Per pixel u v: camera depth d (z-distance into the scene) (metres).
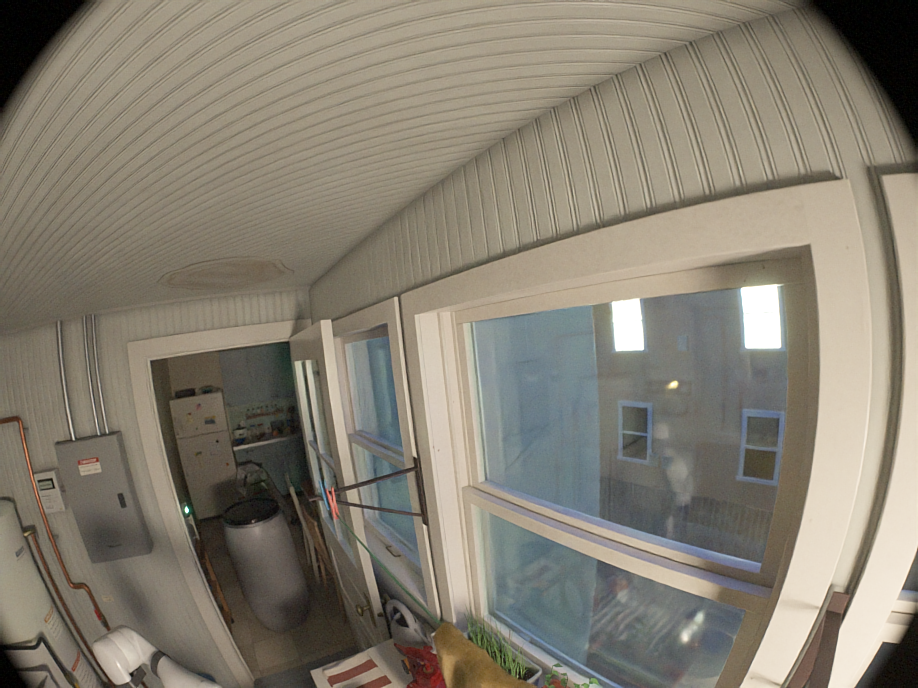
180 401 3.692
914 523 0.136
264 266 1.206
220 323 1.558
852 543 0.208
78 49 0.130
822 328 0.235
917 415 0.146
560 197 0.501
